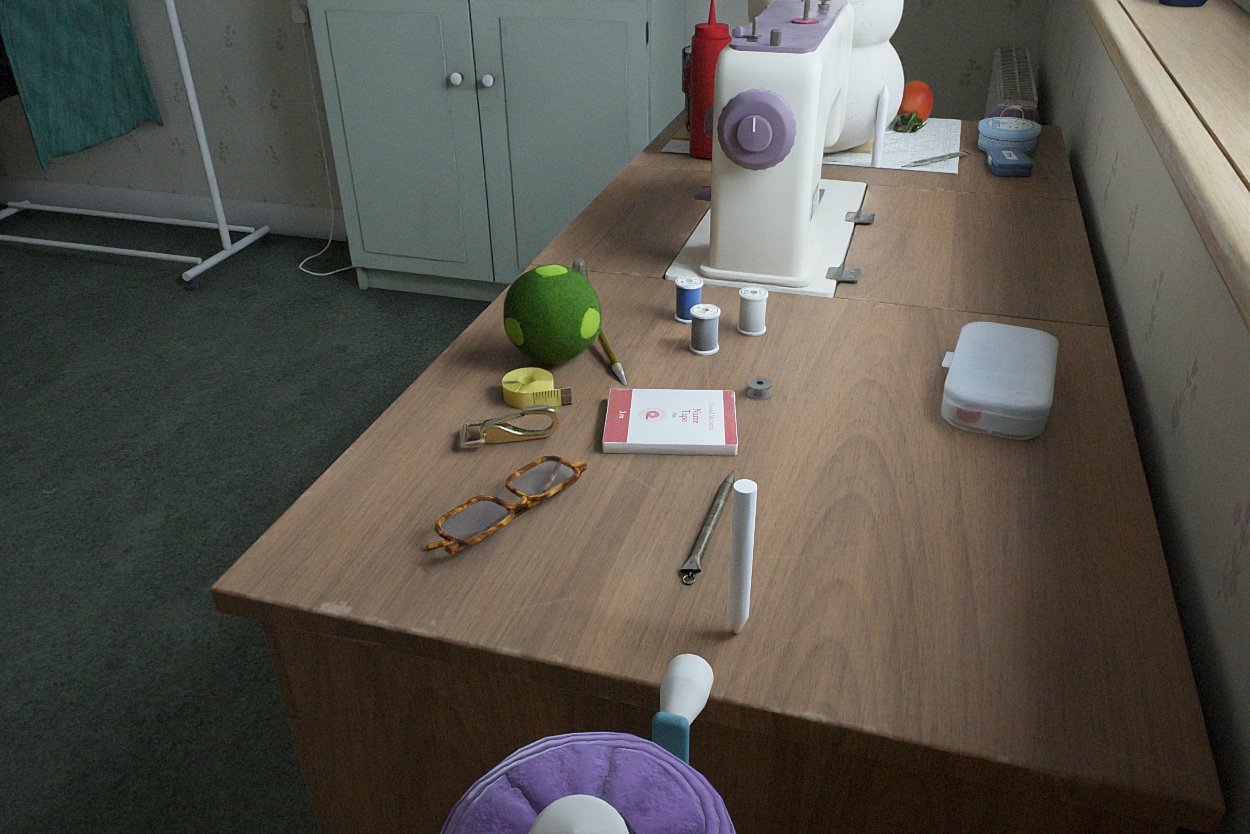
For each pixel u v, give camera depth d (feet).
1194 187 2.200
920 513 2.309
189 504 6.496
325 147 10.031
